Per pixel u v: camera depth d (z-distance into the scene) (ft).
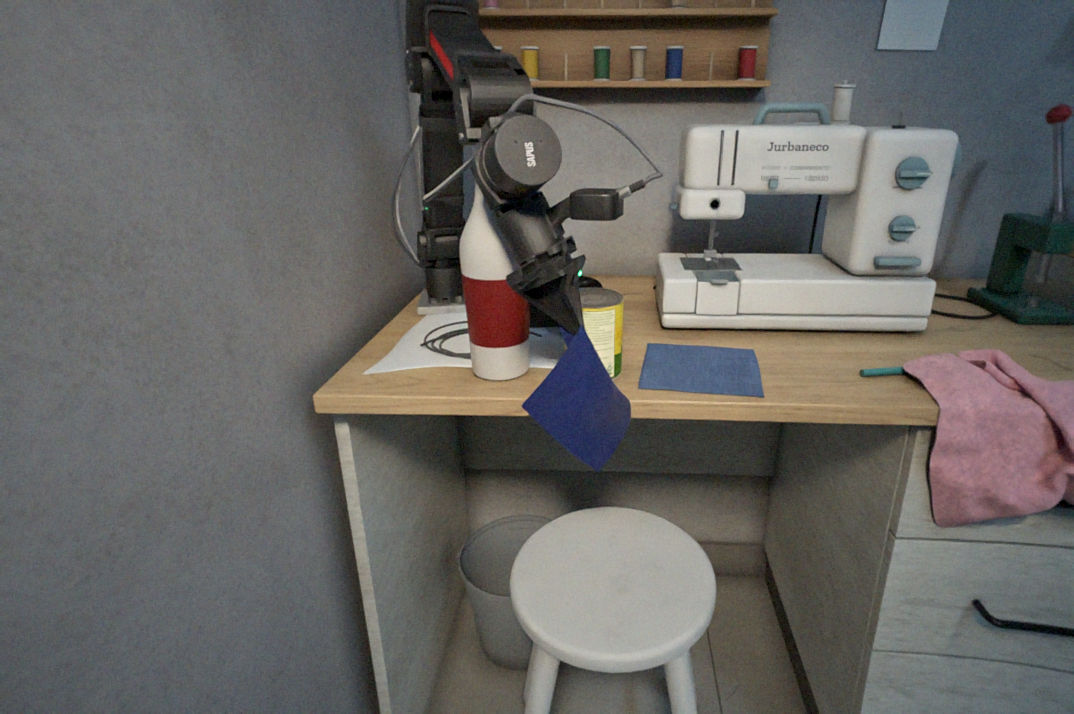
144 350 1.654
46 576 1.446
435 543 3.858
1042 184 3.736
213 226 1.922
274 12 2.254
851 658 3.006
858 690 2.941
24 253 1.362
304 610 2.538
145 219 1.653
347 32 2.852
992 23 3.446
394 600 3.145
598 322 2.351
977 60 3.510
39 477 1.406
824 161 2.794
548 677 2.637
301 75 2.442
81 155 1.482
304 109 2.468
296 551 2.462
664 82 3.427
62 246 1.433
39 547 1.424
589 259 4.005
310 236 2.528
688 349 2.781
